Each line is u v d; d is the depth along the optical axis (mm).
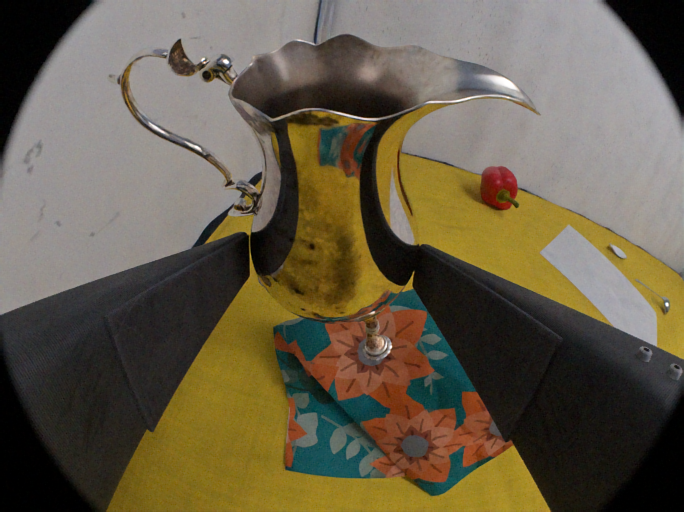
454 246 341
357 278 74
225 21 178
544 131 478
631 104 332
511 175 408
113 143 121
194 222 265
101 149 113
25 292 70
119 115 117
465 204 441
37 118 55
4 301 51
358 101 67
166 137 59
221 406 159
